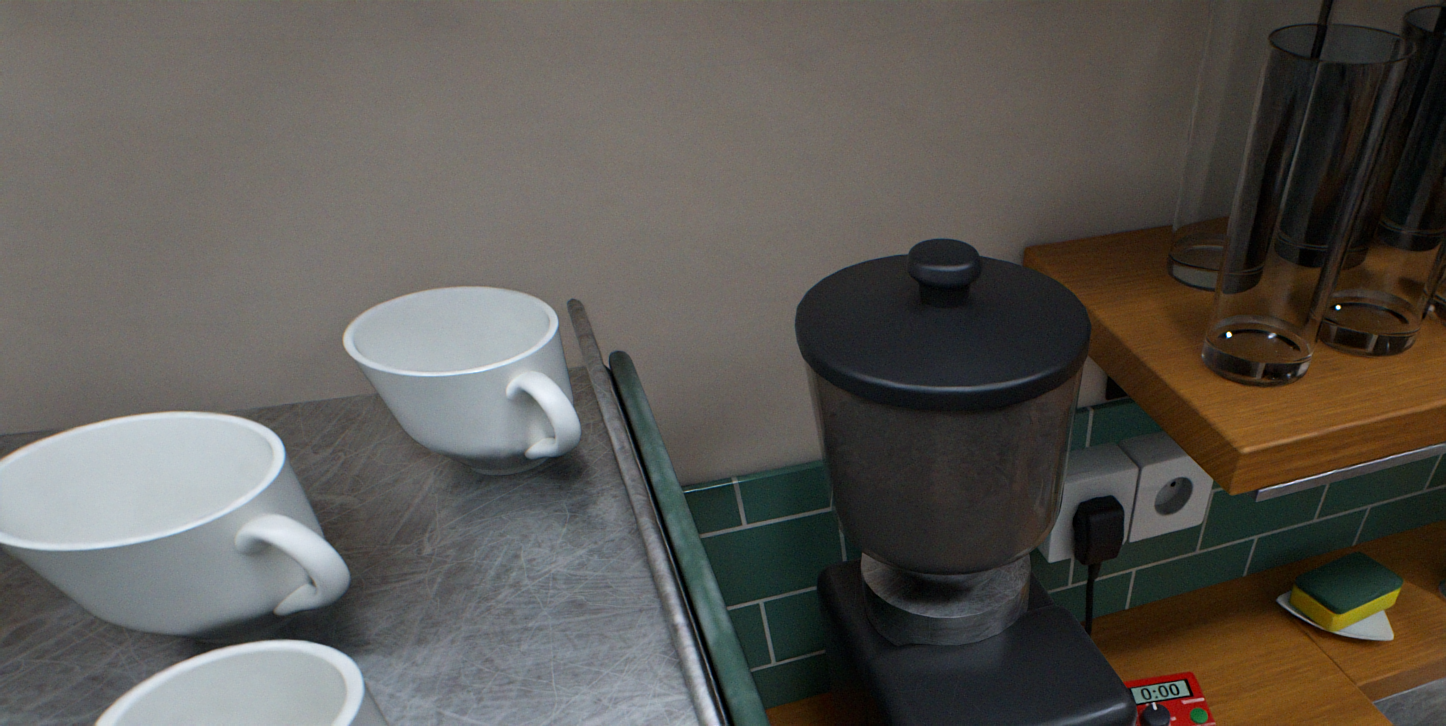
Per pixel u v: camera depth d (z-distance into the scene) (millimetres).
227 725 289
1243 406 514
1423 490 1040
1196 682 875
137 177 459
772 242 583
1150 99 619
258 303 506
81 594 317
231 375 524
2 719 329
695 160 537
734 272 586
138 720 268
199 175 465
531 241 533
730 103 525
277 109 459
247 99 454
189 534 310
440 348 438
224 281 495
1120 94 608
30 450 331
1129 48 592
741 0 497
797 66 526
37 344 487
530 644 363
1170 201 675
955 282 415
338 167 481
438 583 385
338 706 297
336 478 429
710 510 686
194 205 472
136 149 452
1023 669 525
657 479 433
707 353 614
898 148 575
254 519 322
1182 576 971
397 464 438
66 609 365
